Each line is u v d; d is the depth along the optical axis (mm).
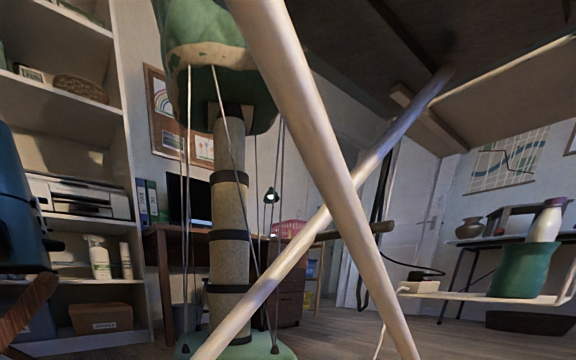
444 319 2355
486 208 2117
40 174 1092
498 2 327
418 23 354
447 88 477
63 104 1072
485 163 2069
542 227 555
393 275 2673
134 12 1355
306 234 335
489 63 420
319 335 1714
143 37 1406
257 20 147
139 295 1546
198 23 523
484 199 2116
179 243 1713
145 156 1577
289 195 2291
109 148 1439
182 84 618
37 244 392
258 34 152
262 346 872
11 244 353
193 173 1767
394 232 2586
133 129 1502
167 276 1303
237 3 144
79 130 1262
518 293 525
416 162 2325
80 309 1286
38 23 989
